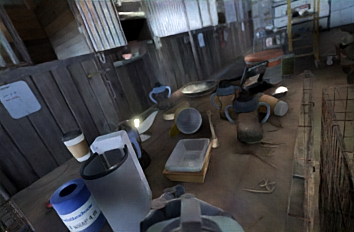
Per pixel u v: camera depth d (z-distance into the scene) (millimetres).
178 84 3483
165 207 182
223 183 375
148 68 2823
